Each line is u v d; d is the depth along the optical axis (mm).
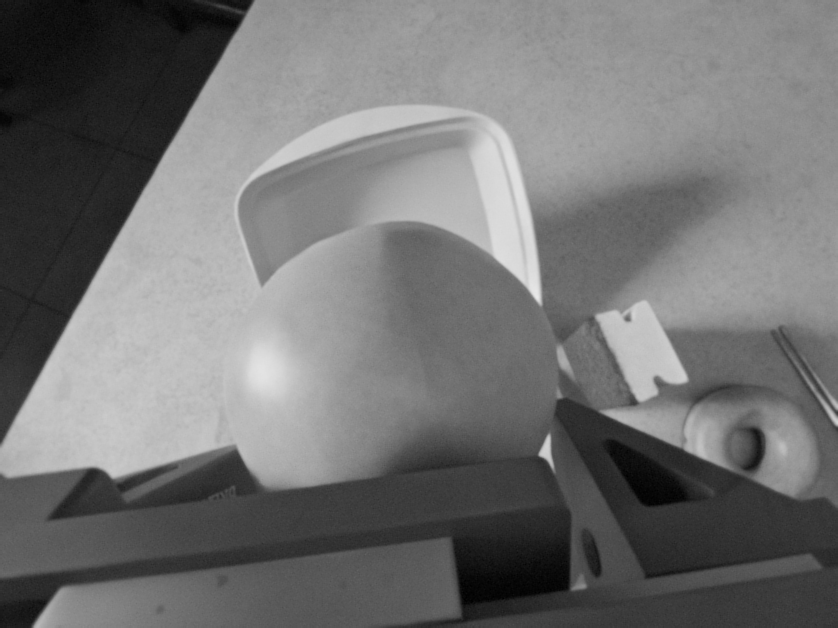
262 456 77
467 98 479
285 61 511
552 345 92
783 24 464
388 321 70
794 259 411
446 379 69
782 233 417
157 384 442
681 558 63
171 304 459
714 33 469
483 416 72
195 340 449
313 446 69
